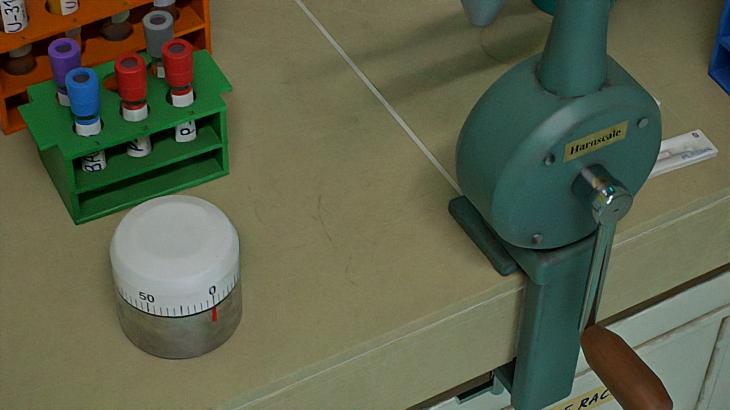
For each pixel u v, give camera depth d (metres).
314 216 0.807
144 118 0.784
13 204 0.807
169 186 0.814
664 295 0.986
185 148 0.803
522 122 0.692
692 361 1.072
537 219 0.721
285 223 0.803
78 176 0.786
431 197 0.820
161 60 0.817
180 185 0.815
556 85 0.688
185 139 0.808
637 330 0.998
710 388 1.108
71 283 0.769
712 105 0.879
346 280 0.776
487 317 0.792
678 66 0.903
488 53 0.907
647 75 0.897
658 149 0.736
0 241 0.788
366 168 0.834
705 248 0.865
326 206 0.813
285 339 0.747
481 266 0.785
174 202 0.726
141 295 0.703
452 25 0.925
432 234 0.800
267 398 0.736
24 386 0.722
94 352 0.738
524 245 0.732
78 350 0.739
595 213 0.704
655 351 1.032
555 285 0.766
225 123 0.799
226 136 0.806
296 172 0.830
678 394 1.096
